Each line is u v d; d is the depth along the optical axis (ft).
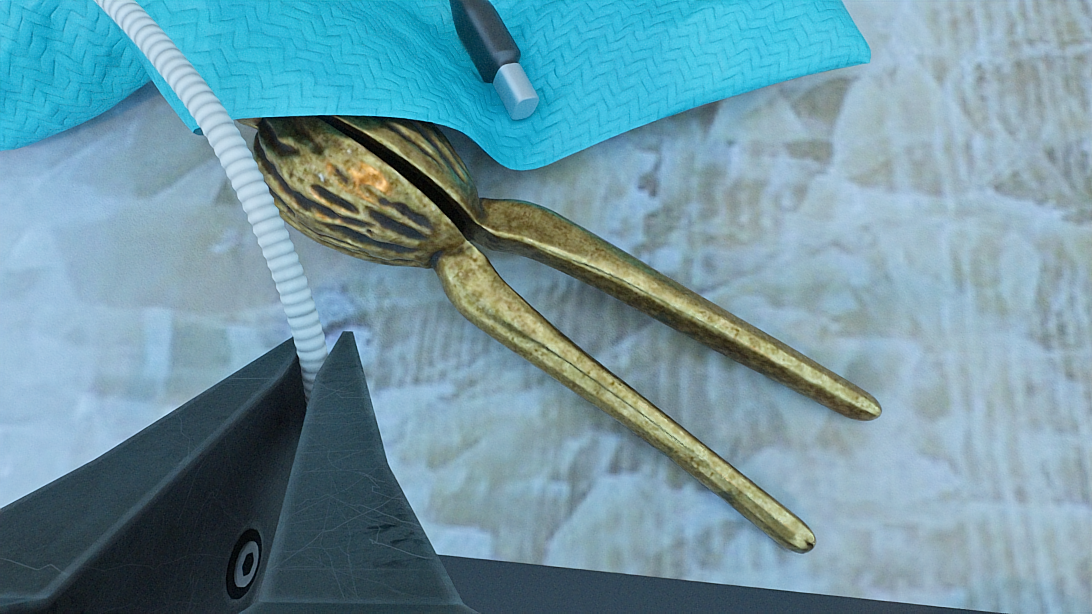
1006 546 0.542
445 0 0.646
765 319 0.593
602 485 0.559
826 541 0.545
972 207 0.618
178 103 0.463
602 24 0.609
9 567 0.211
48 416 0.581
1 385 0.589
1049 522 0.546
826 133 0.639
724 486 0.526
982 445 0.562
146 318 0.602
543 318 0.537
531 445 0.568
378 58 0.513
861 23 0.670
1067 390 0.573
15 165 0.644
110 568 0.226
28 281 0.613
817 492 0.555
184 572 0.266
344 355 0.347
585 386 0.532
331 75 0.484
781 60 0.607
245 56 0.461
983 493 0.553
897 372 0.579
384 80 0.507
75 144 0.649
